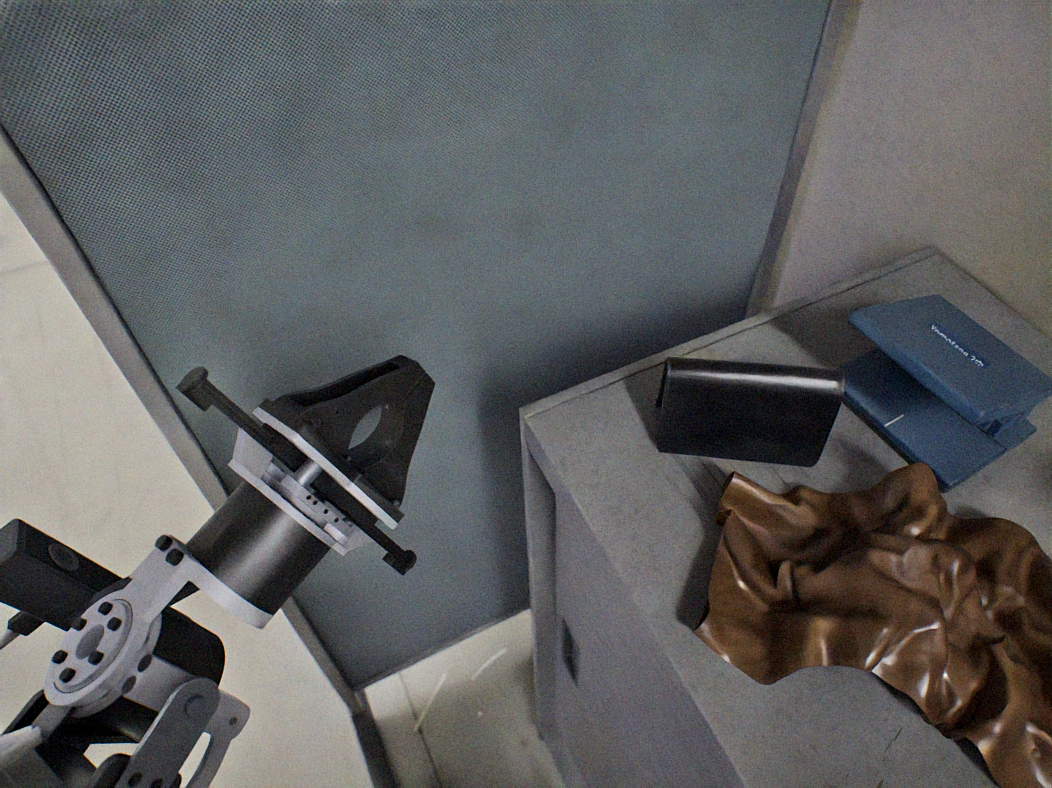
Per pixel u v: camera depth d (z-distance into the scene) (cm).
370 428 79.7
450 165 61.5
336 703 131.5
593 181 69.8
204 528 35.8
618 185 71.7
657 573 49.8
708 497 53.6
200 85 48.5
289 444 36.0
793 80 72.6
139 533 153.9
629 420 58.2
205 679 32.8
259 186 55.2
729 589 47.8
